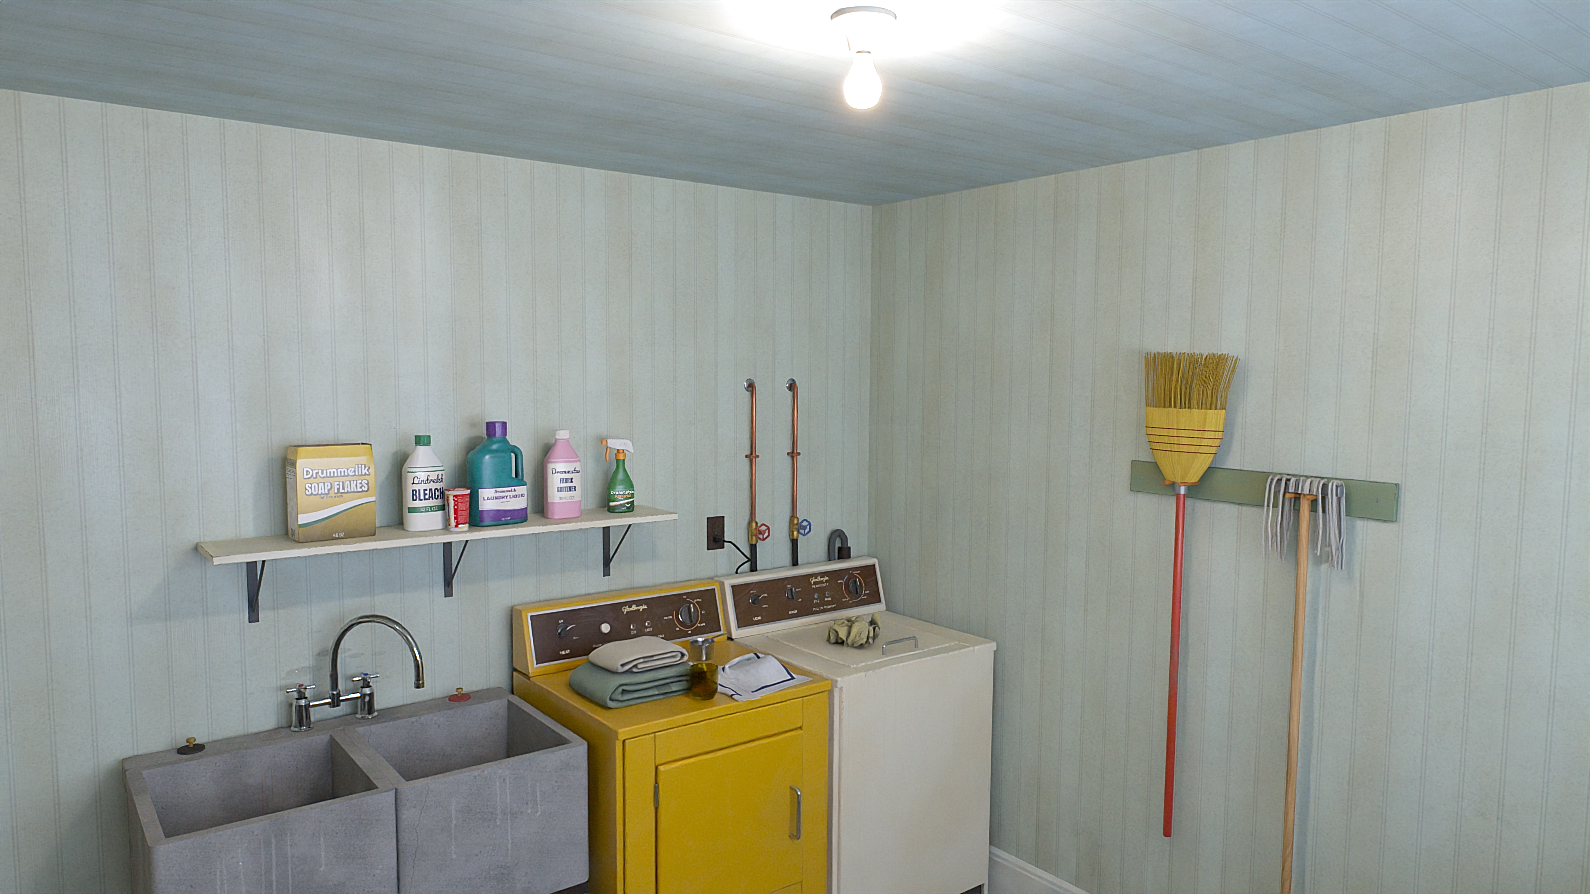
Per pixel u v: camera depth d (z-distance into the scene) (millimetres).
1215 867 2851
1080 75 2094
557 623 3031
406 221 2813
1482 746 2317
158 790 2420
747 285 3515
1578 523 2156
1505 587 2267
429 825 2354
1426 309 2365
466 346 2940
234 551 2442
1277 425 2654
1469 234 2290
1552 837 2219
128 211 2425
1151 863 3013
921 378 3668
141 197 2439
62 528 2392
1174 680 2848
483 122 2547
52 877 2430
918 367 3678
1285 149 2604
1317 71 2052
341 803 2232
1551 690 2208
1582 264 2130
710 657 3135
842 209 3746
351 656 2809
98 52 1993
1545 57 1948
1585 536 2147
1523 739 2253
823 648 3270
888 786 3120
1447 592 2358
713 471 3486
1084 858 3202
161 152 2457
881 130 2597
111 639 2467
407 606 2891
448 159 2870
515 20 1786
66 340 2371
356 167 2725
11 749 2364
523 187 3008
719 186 3418
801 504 3730
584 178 3122
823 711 2938
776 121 2511
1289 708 2664
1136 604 3012
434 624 2942
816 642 3340
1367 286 2464
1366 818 2524
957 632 3488
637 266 3254
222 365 2568
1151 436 2860
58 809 2427
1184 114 2408
